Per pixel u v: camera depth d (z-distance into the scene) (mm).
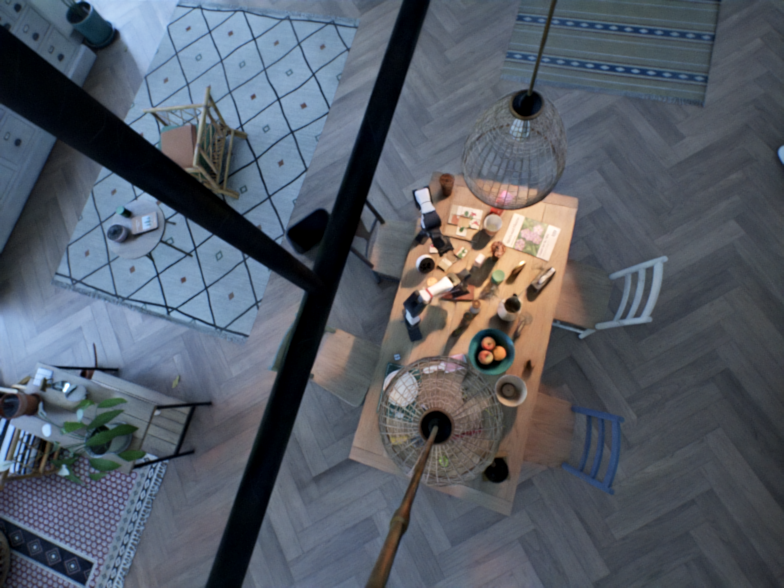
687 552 2483
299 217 3429
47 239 3792
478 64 3495
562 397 2792
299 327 262
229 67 3913
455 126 3394
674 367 2726
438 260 2375
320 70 3736
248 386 3161
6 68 77
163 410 2992
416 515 2766
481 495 2058
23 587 3071
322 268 269
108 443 2380
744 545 2447
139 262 3570
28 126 3827
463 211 2399
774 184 2892
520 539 2638
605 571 2527
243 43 3955
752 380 2637
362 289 3196
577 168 3146
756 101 3047
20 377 3499
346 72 3692
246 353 3226
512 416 2119
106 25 4162
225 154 3689
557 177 1290
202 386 3221
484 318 2257
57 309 3598
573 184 3122
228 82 3873
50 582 3047
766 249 2803
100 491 3148
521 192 2389
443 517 2738
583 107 3253
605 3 3431
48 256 3745
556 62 3376
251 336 3252
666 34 3279
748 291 2760
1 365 3557
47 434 2609
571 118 3248
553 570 2571
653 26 3313
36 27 3696
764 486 2498
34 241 3810
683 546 2493
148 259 3562
